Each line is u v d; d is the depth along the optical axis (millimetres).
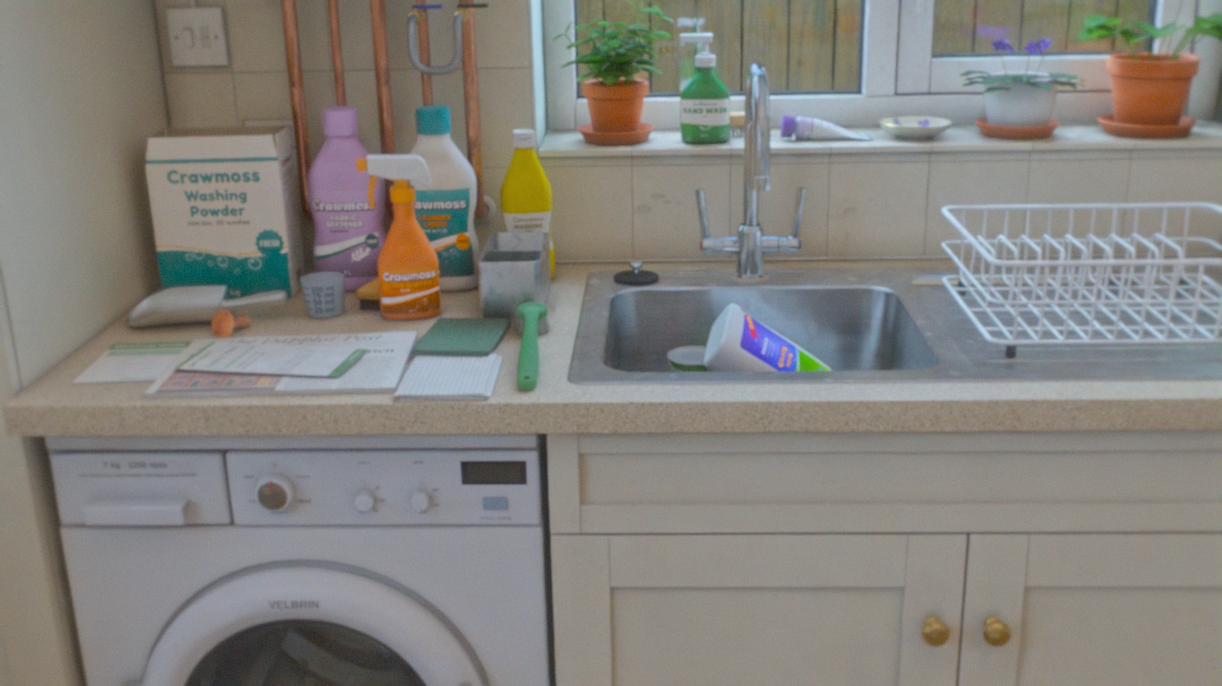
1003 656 1560
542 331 1683
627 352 1875
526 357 1524
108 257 1750
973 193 1961
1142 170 1942
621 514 1517
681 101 1963
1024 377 1470
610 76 1938
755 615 1563
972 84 1953
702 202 1864
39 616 1588
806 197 1972
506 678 1619
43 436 1562
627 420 1438
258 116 1961
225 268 1840
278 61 1934
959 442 1474
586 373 1517
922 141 1958
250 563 1579
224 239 1826
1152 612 1543
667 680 1595
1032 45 1930
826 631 1566
